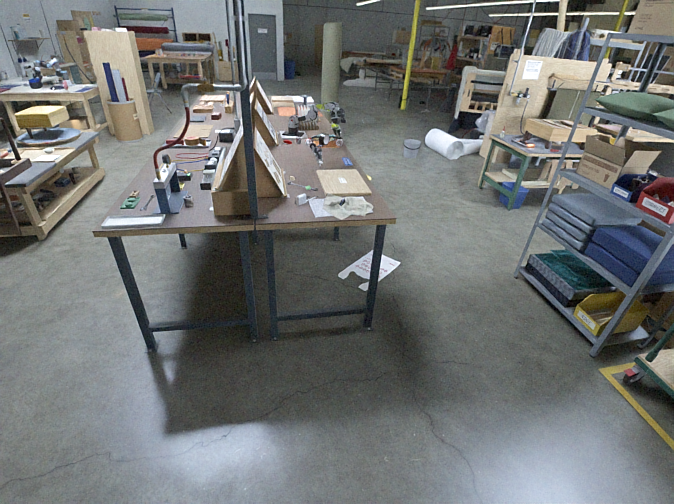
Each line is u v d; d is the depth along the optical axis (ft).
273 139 9.163
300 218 5.922
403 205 13.310
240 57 4.424
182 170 7.463
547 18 63.672
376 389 6.431
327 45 18.314
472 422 5.967
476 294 8.984
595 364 7.197
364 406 6.122
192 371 6.506
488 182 14.642
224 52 38.316
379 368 6.839
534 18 62.904
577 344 7.665
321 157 8.025
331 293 8.682
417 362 7.017
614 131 13.751
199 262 9.439
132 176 14.198
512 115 13.848
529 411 6.195
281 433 5.618
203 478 4.964
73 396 5.883
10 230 9.115
